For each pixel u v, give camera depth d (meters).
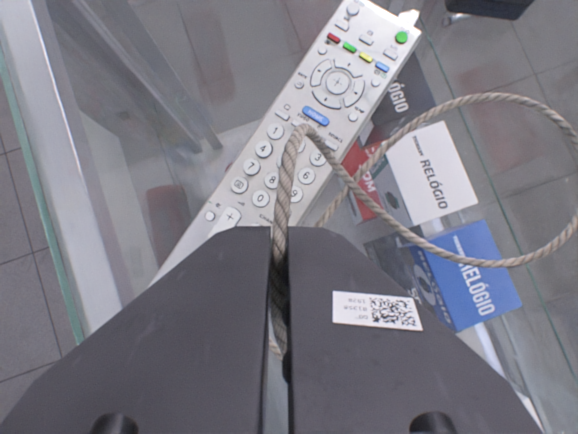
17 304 1.204
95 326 0.223
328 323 0.073
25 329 1.194
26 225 1.233
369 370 0.062
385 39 0.211
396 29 0.212
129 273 0.286
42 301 1.204
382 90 0.208
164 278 0.085
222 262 0.092
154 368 0.061
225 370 0.061
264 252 0.097
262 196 0.200
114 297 0.225
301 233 0.108
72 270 0.227
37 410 0.054
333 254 0.098
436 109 0.223
